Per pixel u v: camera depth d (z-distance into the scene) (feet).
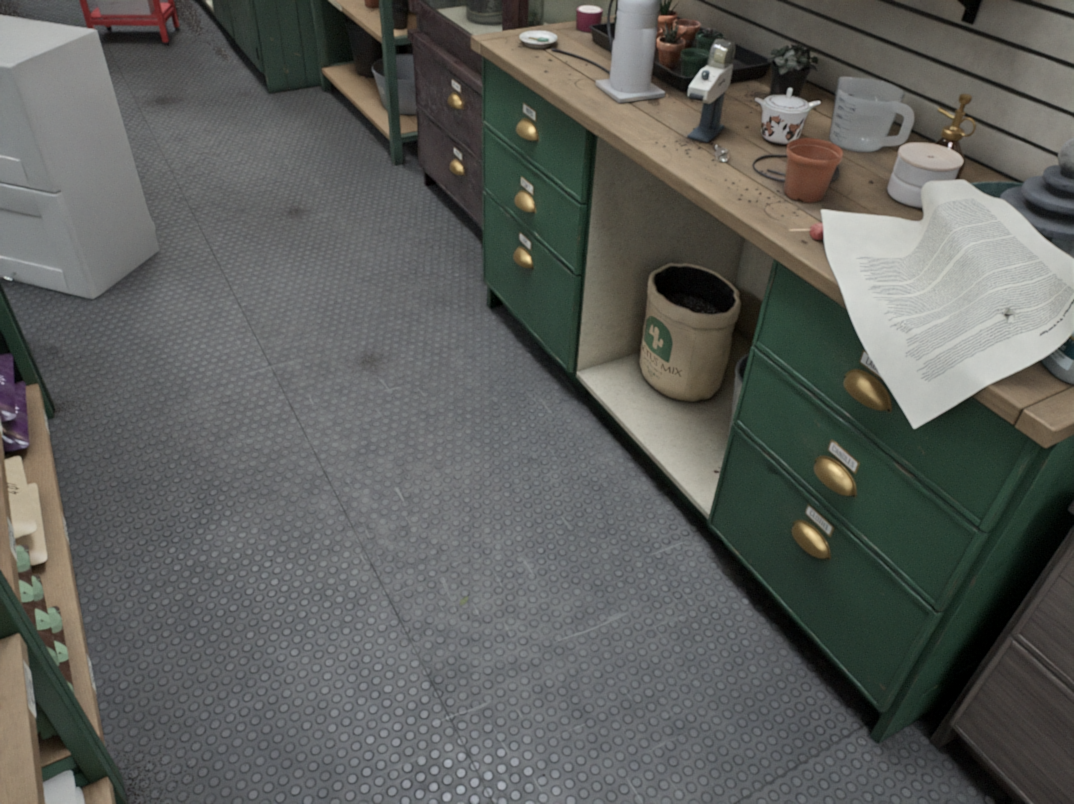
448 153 10.297
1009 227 4.284
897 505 4.706
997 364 3.887
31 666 4.101
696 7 7.675
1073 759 4.563
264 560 6.589
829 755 5.518
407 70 12.818
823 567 5.434
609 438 7.773
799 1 6.636
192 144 12.297
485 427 7.836
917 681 5.107
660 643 6.125
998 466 4.052
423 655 5.991
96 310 9.069
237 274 9.691
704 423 7.386
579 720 5.651
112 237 9.272
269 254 10.044
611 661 6.000
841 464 5.006
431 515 6.994
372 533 6.828
